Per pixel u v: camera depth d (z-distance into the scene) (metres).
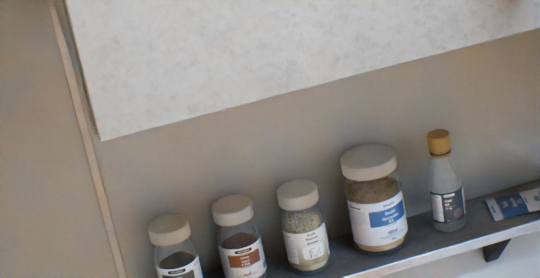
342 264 1.312
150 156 1.286
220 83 0.896
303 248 1.289
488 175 1.383
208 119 1.285
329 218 1.358
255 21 0.885
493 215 1.343
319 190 1.343
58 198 1.280
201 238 1.333
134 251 1.321
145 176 1.292
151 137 1.278
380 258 1.309
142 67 0.879
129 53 0.873
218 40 0.884
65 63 1.228
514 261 1.433
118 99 0.883
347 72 0.915
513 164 1.386
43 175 1.267
